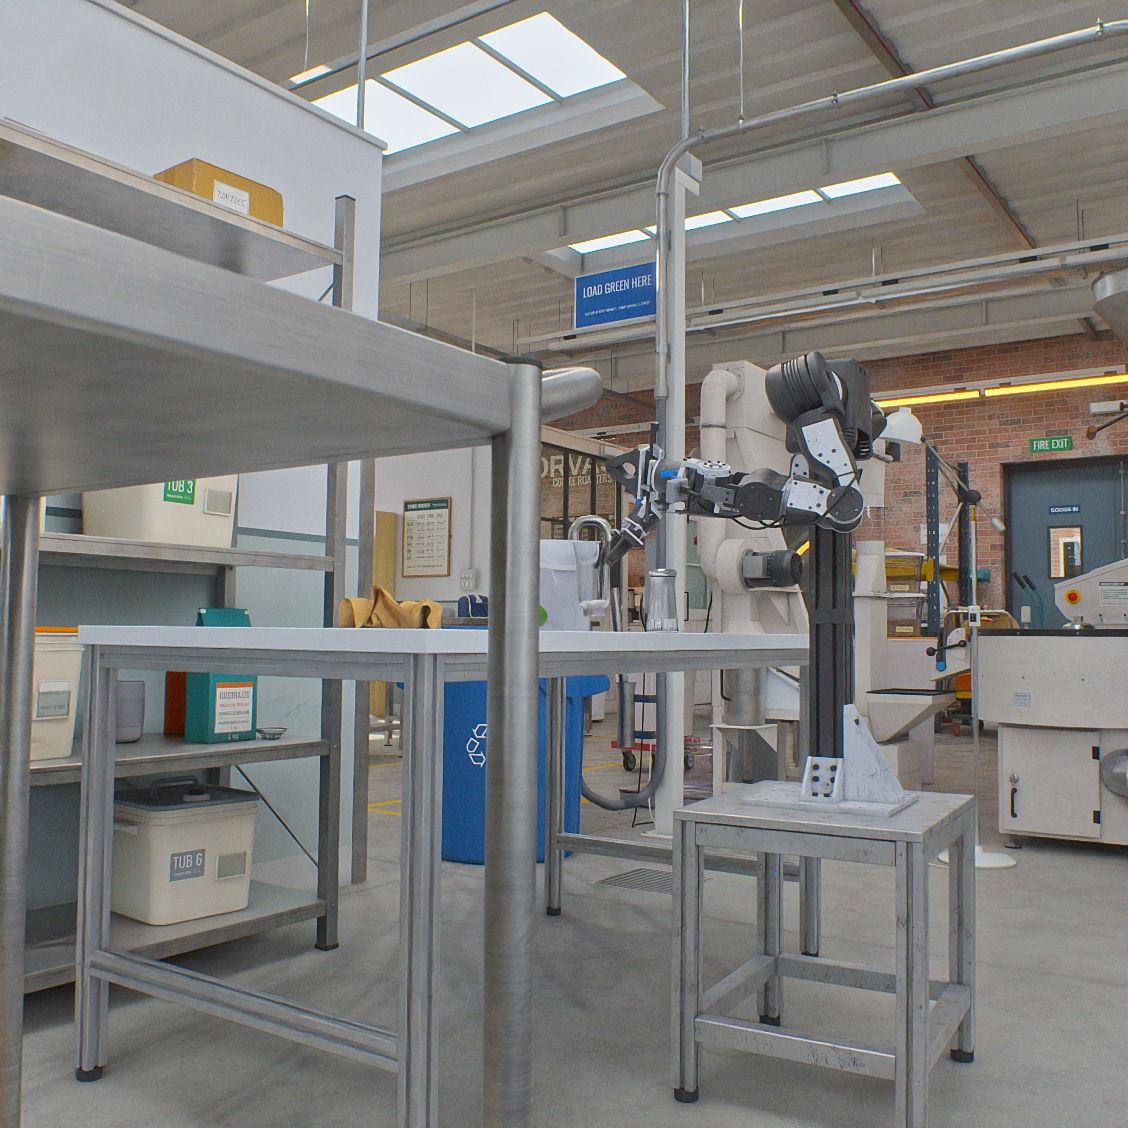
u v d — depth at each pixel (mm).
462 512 9563
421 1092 1411
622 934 2781
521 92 6712
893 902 3134
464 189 7539
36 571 798
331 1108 1731
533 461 532
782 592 4345
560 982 2389
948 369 11563
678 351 4276
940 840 1734
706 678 12206
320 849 2631
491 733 524
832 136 6412
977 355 11400
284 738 2652
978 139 5985
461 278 9343
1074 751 3818
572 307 10146
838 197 8244
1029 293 9278
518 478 528
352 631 1510
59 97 2590
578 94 6700
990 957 2590
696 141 4188
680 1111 1737
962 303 9595
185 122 2886
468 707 3631
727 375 4476
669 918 2944
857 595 4446
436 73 6488
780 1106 1757
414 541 9848
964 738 8288
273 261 2762
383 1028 1488
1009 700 3886
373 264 3457
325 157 3300
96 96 2671
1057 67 5752
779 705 4384
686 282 9406
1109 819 3757
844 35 5494
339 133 3350
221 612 2587
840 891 3269
